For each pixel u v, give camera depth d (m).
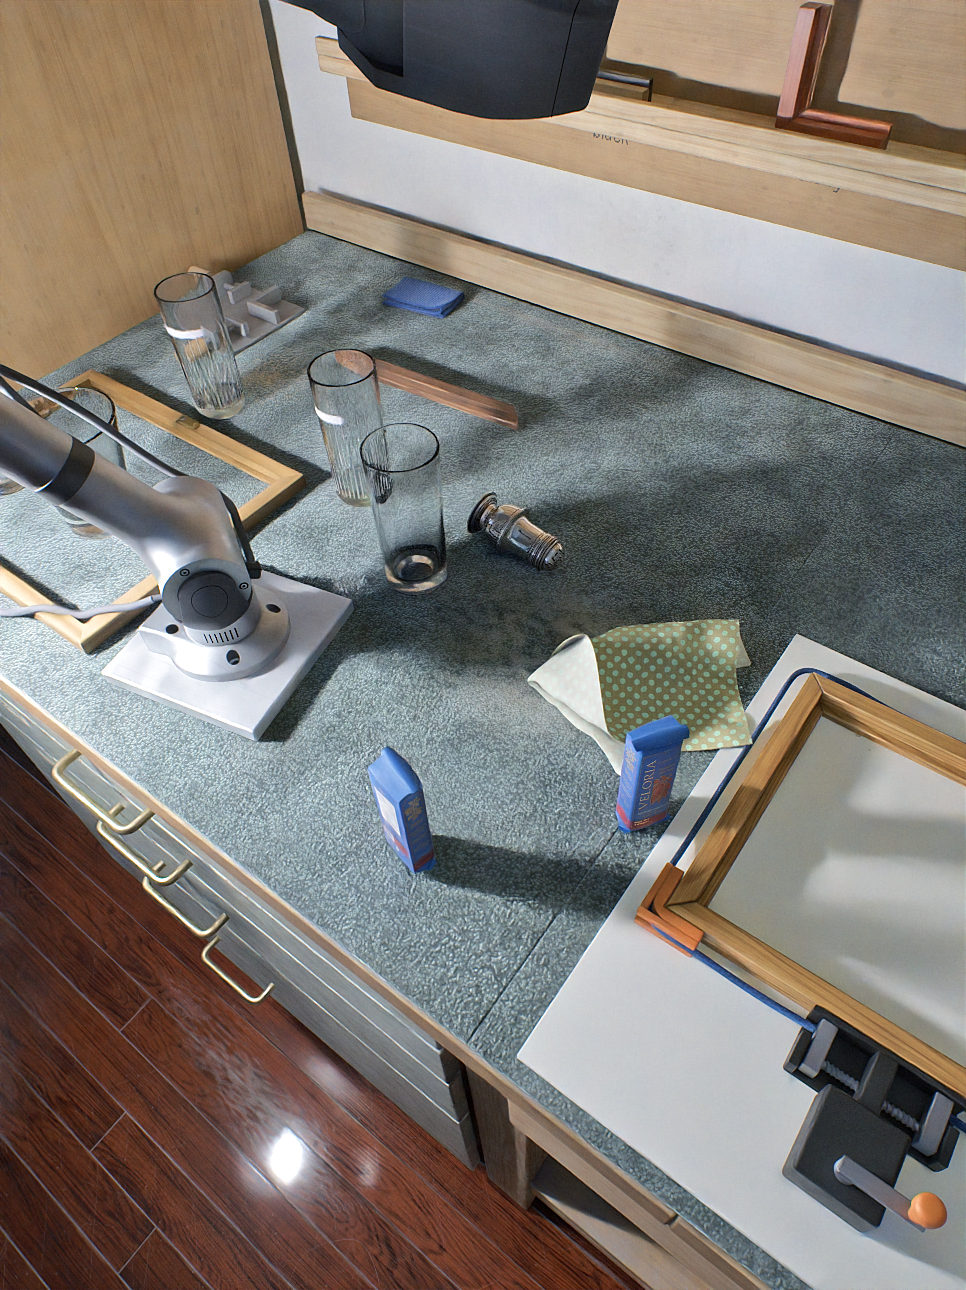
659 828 0.628
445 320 1.102
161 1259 1.178
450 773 0.665
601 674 0.699
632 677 0.704
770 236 0.922
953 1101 0.486
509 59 0.379
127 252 1.108
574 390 0.990
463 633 0.757
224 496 0.702
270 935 0.843
